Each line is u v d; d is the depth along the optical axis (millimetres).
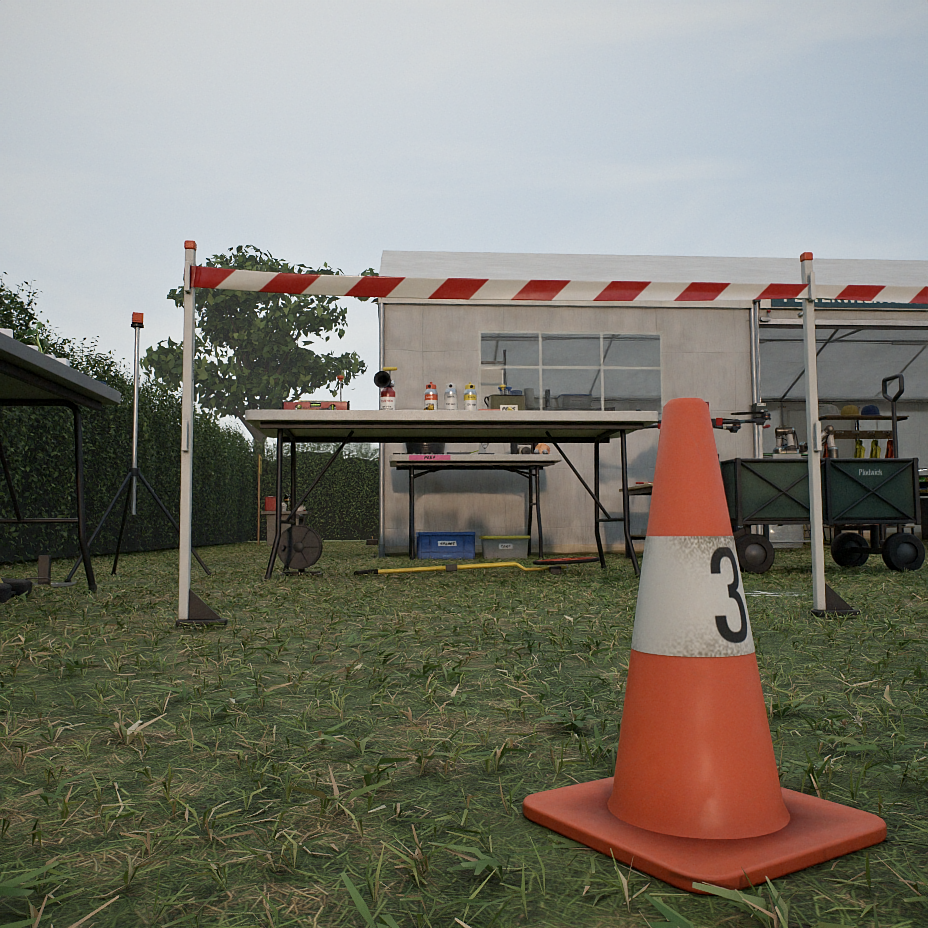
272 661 1474
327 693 1125
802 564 4787
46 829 653
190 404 2019
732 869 537
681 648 624
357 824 622
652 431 7022
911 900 490
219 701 1138
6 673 1375
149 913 509
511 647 1547
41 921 499
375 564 5210
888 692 1083
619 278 7480
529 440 4539
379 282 2065
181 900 526
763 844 579
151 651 1614
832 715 970
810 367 2145
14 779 786
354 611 2233
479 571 4227
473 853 599
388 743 908
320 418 3786
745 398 7103
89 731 972
